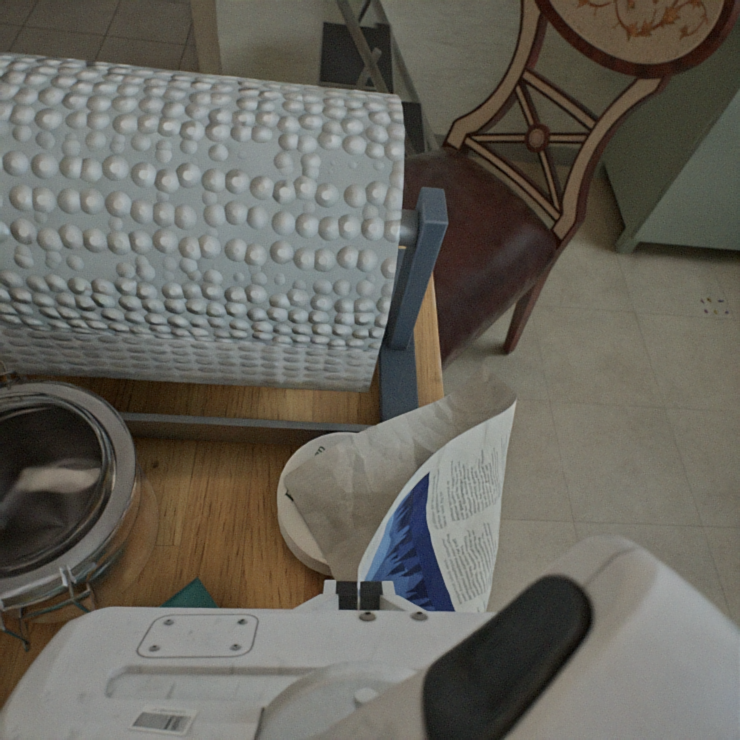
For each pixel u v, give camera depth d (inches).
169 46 85.46
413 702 3.60
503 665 3.36
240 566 14.77
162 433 16.02
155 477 15.72
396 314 17.00
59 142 10.96
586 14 39.44
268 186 11.35
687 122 60.81
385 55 59.48
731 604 51.49
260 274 11.89
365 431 15.48
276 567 14.87
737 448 60.24
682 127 61.60
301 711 5.44
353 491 14.54
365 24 65.27
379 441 15.49
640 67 37.71
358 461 14.94
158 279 11.85
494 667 3.41
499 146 78.71
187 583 14.41
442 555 13.90
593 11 39.07
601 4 38.58
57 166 10.95
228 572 14.66
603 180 81.03
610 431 59.48
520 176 47.05
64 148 10.95
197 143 11.26
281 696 5.58
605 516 54.47
